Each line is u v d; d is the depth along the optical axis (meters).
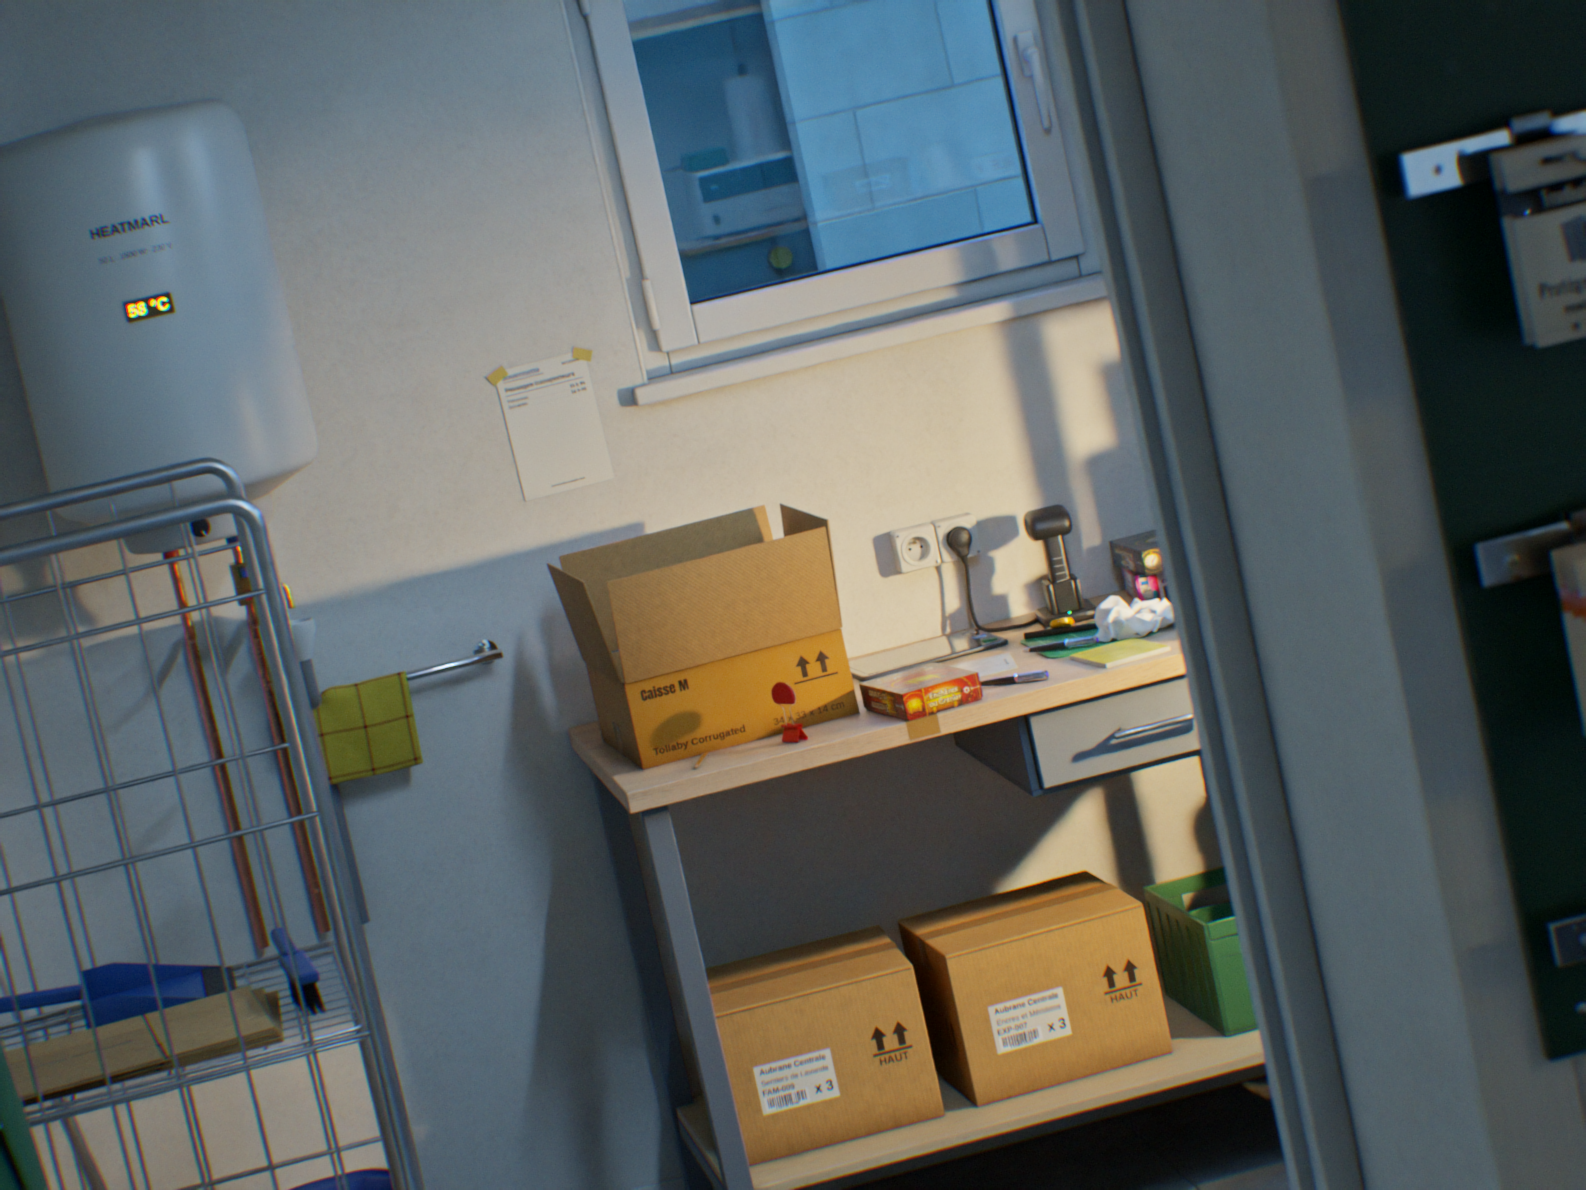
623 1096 6.958
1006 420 6.956
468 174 6.753
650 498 6.862
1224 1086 7.140
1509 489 2.848
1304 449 2.948
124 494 6.307
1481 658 2.857
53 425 6.350
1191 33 2.978
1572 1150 2.916
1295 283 2.873
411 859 6.853
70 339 6.283
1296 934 3.233
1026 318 6.944
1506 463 2.846
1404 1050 3.063
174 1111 6.826
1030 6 6.944
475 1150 6.923
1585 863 2.886
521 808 6.877
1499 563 2.822
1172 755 6.380
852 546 6.931
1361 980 3.134
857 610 6.944
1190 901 7.101
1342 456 2.861
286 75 6.685
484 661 6.774
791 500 6.904
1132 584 6.866
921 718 6.277
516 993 6.908
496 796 6.867
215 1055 5.670
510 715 6.857
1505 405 2.841
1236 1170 6.672
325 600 6.783
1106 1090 6.459
